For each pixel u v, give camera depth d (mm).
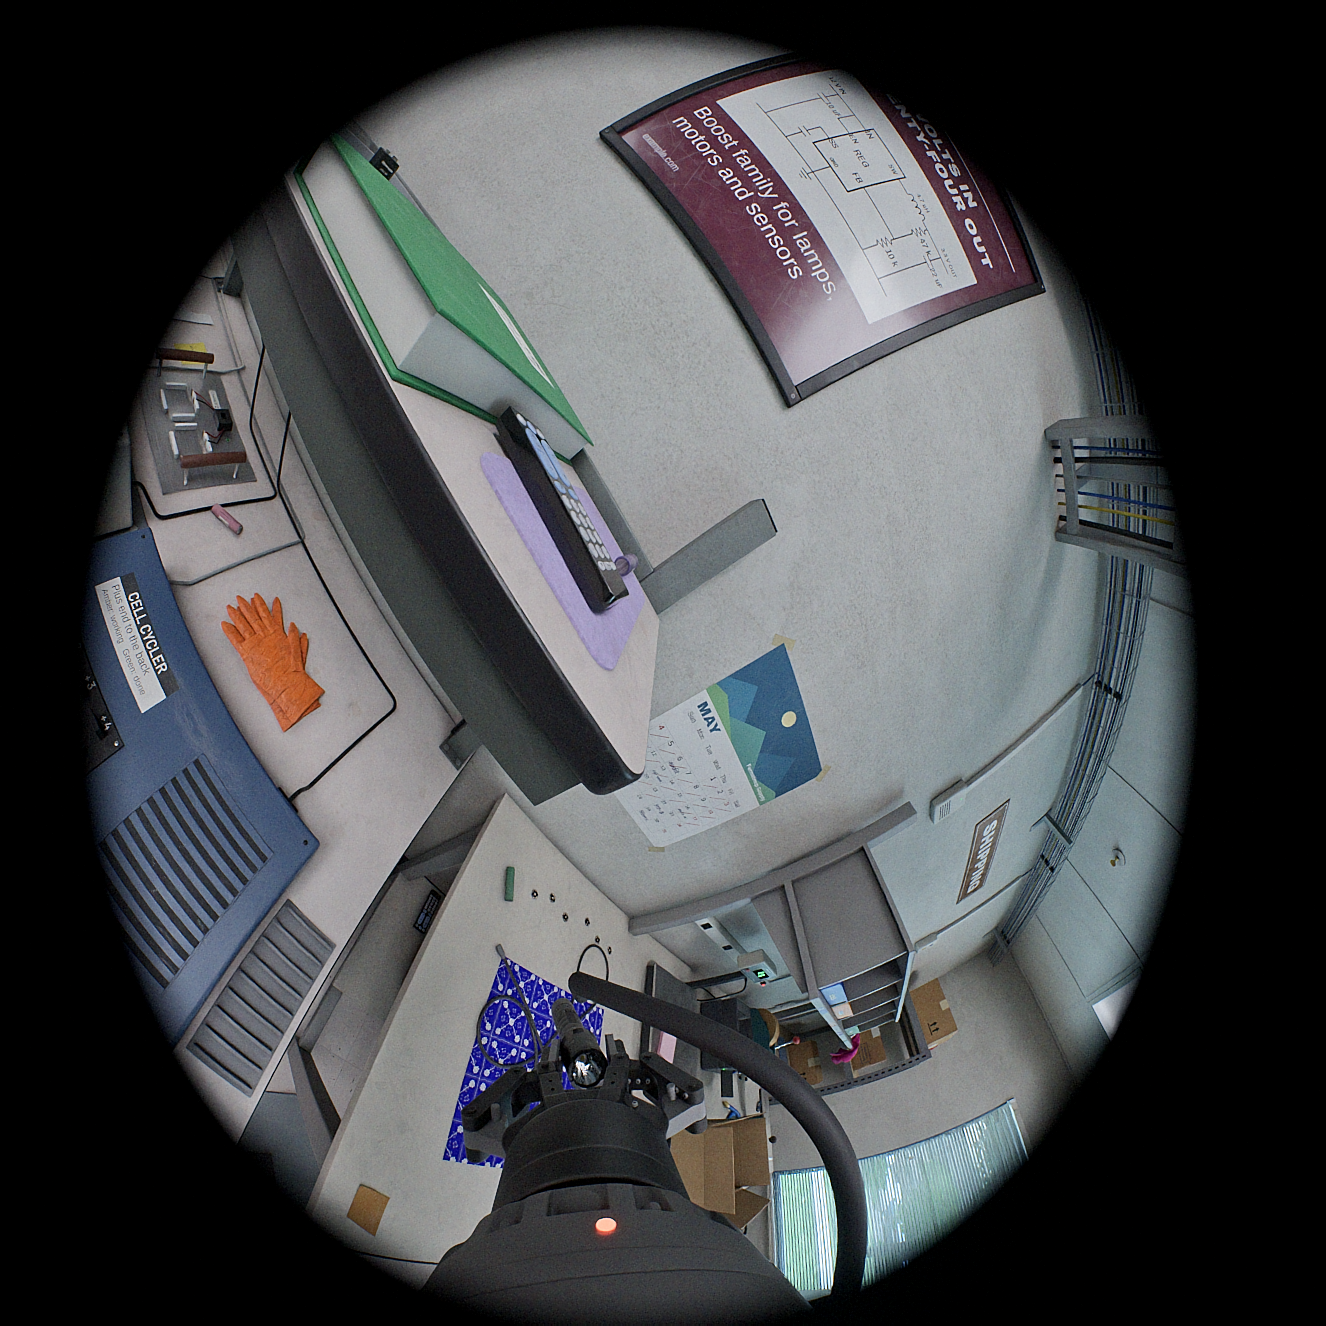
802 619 468
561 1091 103
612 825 704
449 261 122
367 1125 148
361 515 127
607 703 171
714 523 427
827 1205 614
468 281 146
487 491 141
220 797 152
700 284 283
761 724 554
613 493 424
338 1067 422
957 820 621
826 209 190
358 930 725
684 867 747
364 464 115
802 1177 832
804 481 383
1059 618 355
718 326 308
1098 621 318
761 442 370
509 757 181
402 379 97
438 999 334
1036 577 342
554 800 691
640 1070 133
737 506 413
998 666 435
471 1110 81
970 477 317
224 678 222
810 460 369
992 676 446
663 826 687
